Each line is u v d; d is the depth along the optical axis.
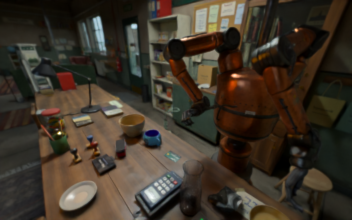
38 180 1.675
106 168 0.668
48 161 0.724
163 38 2.718
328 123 1.495
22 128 2.678
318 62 1.178
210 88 2.208
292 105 0.437
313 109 1.548
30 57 1.874
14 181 1.656
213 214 0.513
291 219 0.504
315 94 1.543
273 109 0.685
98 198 0.557
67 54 8.143
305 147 0.472
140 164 0.720
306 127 0.456
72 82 1.808
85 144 0.852
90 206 0.529
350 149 1.471
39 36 7.106
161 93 3.343
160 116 3.263
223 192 0.566
